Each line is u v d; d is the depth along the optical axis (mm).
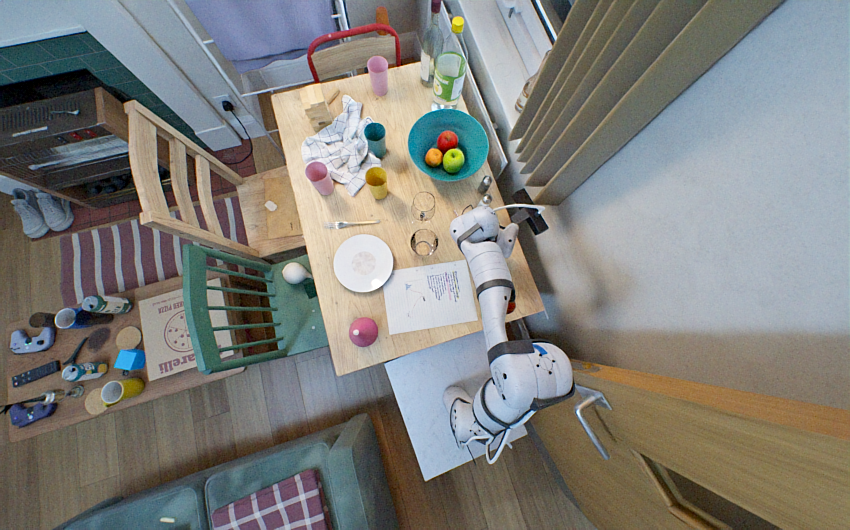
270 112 1969
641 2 457
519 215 763
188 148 1079
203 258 927
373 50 1210
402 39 1962
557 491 1550
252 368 1624
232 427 1558
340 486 995
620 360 908
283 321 1244
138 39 1210
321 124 1085
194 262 883
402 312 978
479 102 1217
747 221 498
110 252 1725
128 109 882
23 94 1531
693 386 451
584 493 1175
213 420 1562
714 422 406
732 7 374
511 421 571
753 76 440
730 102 475
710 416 407
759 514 415
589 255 909
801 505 348
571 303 1079
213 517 1083
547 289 1222
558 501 1541
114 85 1380
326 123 1083
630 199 709
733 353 580
